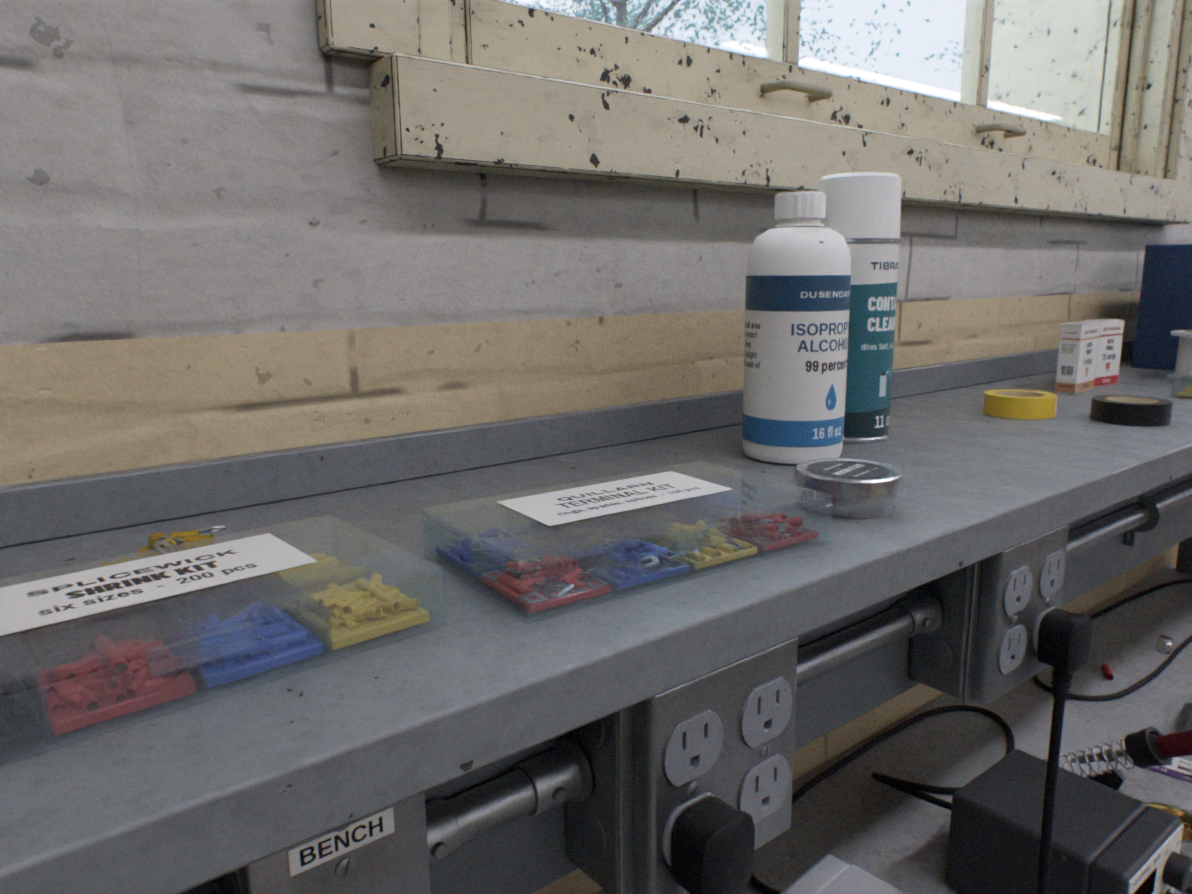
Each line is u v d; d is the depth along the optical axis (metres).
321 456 0.524
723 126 0.666
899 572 0.421
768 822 0.403
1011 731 0.997
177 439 0.484
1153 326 1.156
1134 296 1.298
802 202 0.580
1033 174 0.980
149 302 0.465
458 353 0.589
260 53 0.482
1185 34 1.257
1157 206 1.216
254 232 0.494
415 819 0.287
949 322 0.979
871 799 0.881
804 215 0.581
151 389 0.472
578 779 0.368
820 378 0.585
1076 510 0.544
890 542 0.429
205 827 0.224
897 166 0.815
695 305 0.723
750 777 0.386
